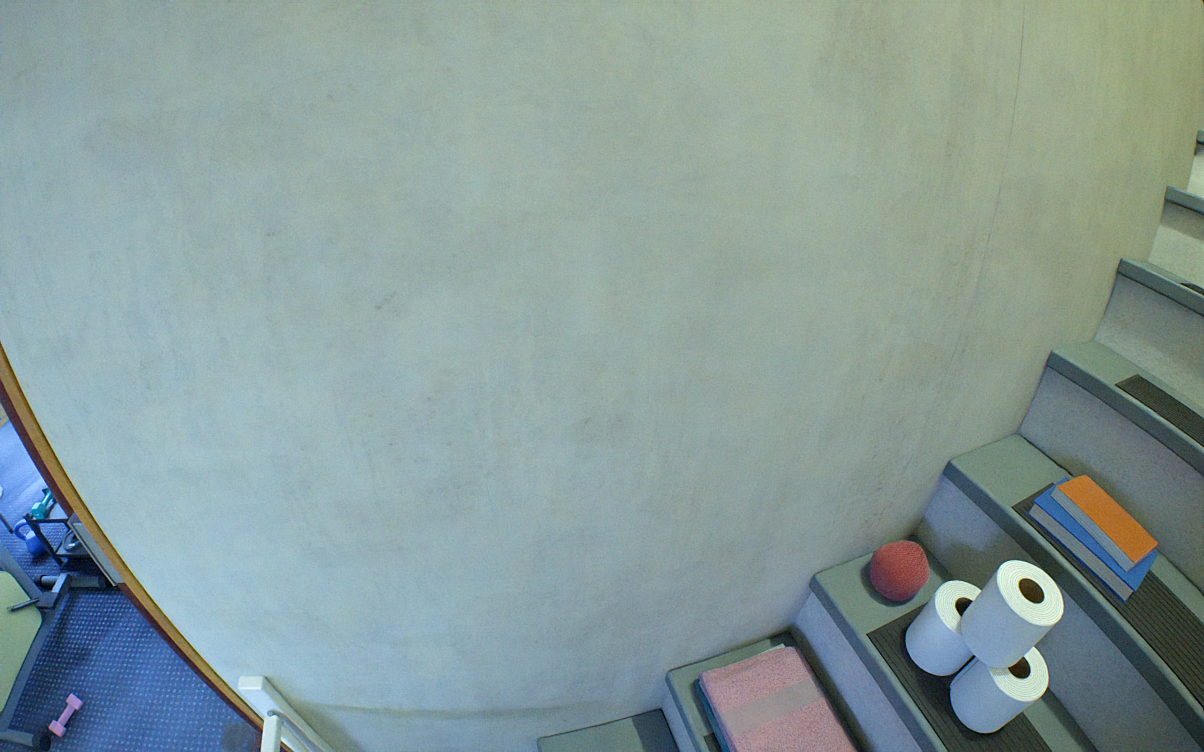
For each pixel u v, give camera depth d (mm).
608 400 441
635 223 364
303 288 329
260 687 536
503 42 278
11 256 243
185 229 284
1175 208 525
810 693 659
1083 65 356
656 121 326
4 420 2583
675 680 753
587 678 718
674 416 469
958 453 678
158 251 285
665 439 482
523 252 356
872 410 547
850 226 407
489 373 400
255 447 383
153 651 1364
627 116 321
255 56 243
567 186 338
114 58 210
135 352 314
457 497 459
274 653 531
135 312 300
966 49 330
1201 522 342
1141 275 534
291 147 280
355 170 299
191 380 339
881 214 407
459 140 306
